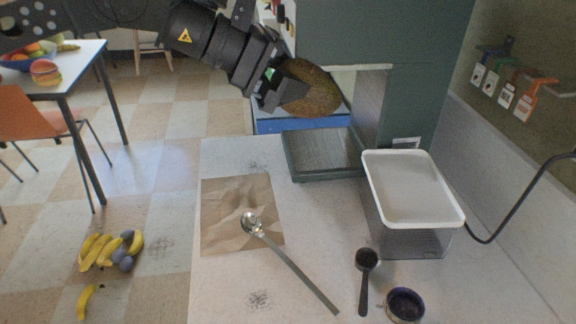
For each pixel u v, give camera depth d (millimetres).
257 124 1468
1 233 1868
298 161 873
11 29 298
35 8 279
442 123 888
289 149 915
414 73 719
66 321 1494
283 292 620
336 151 912
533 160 639
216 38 379
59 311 1529
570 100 563
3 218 1903
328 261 675
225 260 671
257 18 3312
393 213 640
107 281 1653
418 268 667
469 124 784
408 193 685
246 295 613
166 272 1703
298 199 813
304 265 667
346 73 1687
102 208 2036
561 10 567
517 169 657
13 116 1601
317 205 798
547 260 607
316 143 939
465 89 819
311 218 765
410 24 655
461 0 644
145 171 2319
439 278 651
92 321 1497
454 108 834
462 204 813
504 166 689
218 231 727
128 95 3187
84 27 308
